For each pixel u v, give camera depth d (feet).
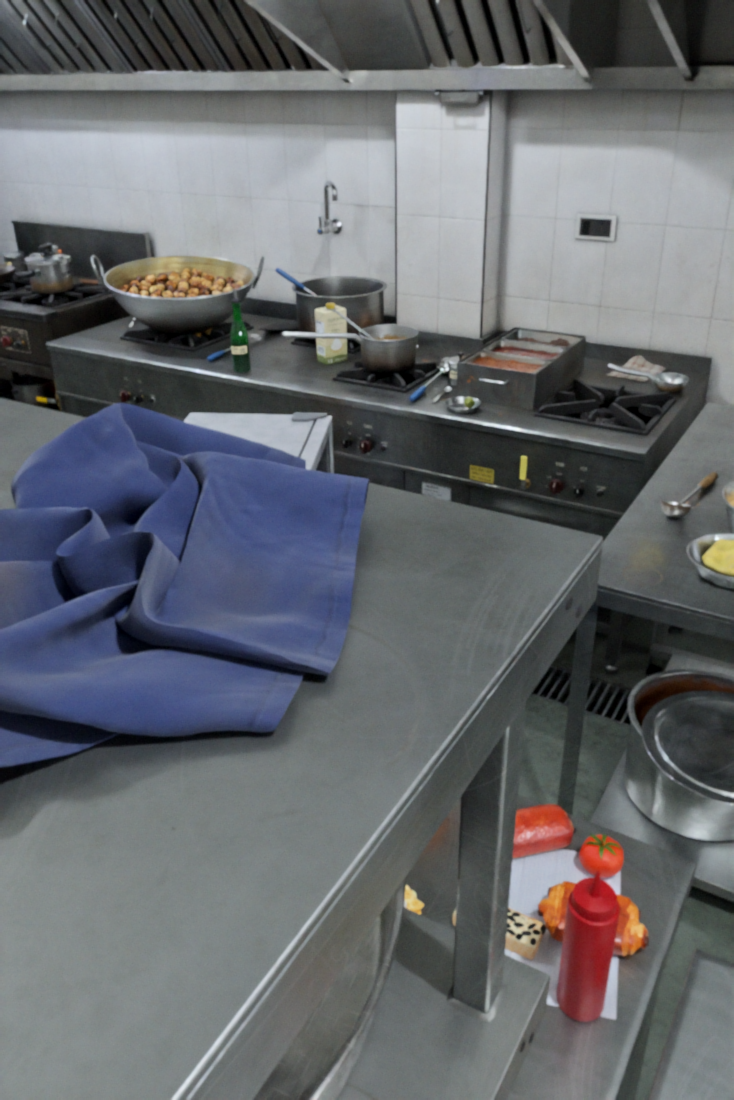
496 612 1.351
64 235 14.824
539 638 1.349
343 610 1.346
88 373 12.092
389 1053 1.963
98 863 0.940
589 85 9.352
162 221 13.857
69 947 0.851
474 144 10.404
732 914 7.063
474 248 10.936
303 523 1.520
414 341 10.378
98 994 0.807
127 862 0.940
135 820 0.992
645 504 7.223
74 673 1.145
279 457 1.743
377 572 1.463
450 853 4.048
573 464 8.978
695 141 9.666
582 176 10.412
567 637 1.499
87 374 12.111
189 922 0.873
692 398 9.971
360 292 12.322
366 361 10.472
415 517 1.636
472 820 1.778
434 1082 1.905
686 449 8.212
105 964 0.834
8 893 0.907
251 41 10.832
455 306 11.391
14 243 15.751
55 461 1.513
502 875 1.842
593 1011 3.301
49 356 13.032
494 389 9.681
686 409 9.811
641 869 3.950
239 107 12.332
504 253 11.279
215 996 0.803
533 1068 3.181
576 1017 3.321
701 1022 3.184
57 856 0.949
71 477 1.506
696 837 7.205
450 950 2.186
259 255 13.198
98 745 1.102
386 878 1.021
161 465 1.580
